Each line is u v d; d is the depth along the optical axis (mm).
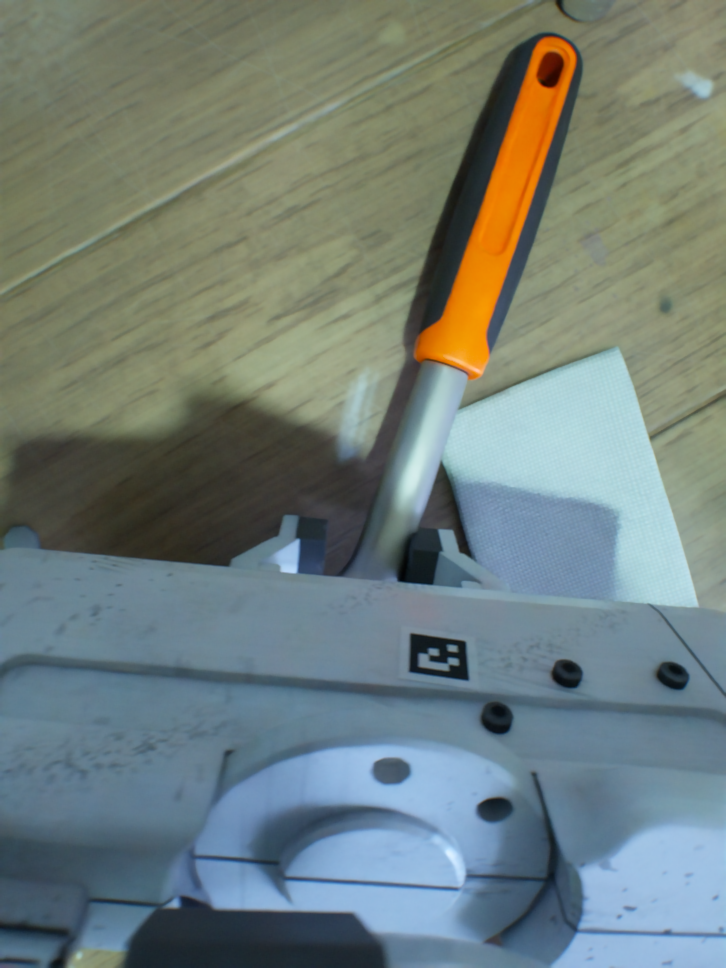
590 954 100
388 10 209
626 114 214
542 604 150
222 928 56
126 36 206
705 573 224
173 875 92
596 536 220
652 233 217
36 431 212
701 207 217
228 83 208
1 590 133
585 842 91
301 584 147
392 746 91
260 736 98
